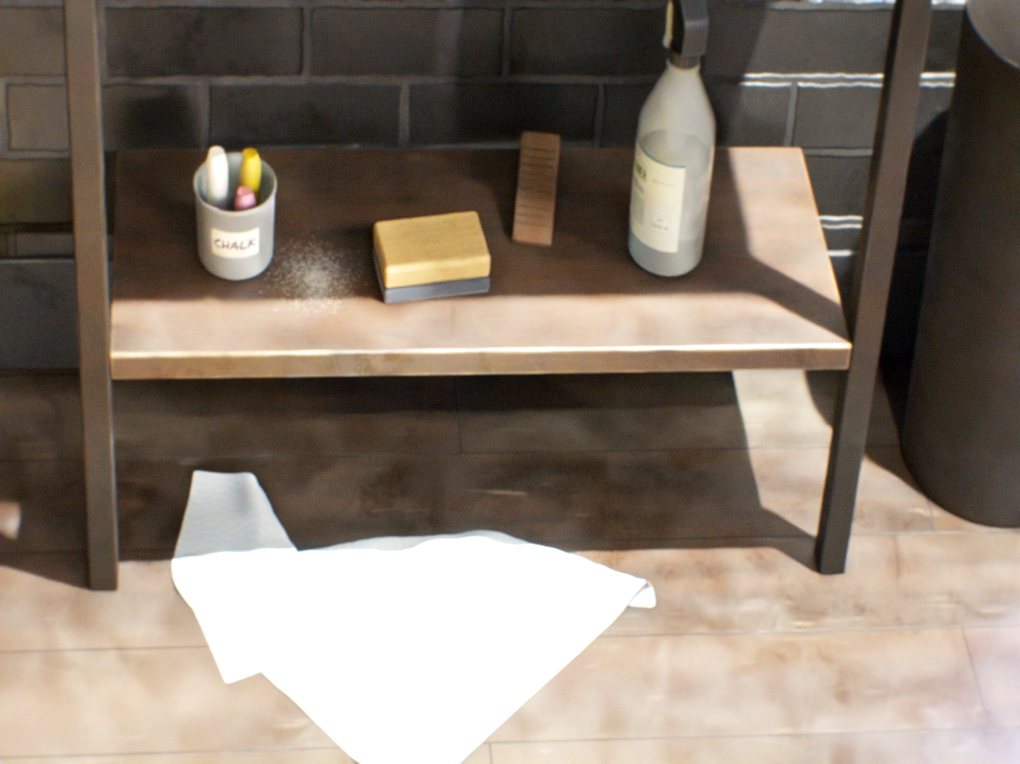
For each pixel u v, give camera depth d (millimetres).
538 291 2526
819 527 2648
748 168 2686
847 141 2746
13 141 2642
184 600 2569
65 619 2540
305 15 2600
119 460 2700
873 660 2577
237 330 2455
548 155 2631
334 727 2466
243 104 2647
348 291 2506
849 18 2666
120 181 2599
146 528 2634
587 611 2594
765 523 2701
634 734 2488
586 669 2542
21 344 2767
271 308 2481
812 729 2509
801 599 2629
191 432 2736
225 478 2686
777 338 2502
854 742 2501
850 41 2681
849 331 2513
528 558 2631
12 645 2512
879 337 2500
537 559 2630
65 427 2728
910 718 2527
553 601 2599
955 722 2528
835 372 2875
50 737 2436
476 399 2803
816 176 2766
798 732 2505
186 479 2687
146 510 2652
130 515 2645
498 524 2673
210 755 2434
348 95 2654
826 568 2650
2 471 2676
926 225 2814
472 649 2544
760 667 2560
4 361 2776
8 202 2680
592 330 2491
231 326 2459
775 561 2664
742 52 2675
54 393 2763
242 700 2484
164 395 2773
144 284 2492
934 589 2652
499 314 2498
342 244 2555
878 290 2470
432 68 2647
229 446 2726
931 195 2794
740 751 2483
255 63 2623
